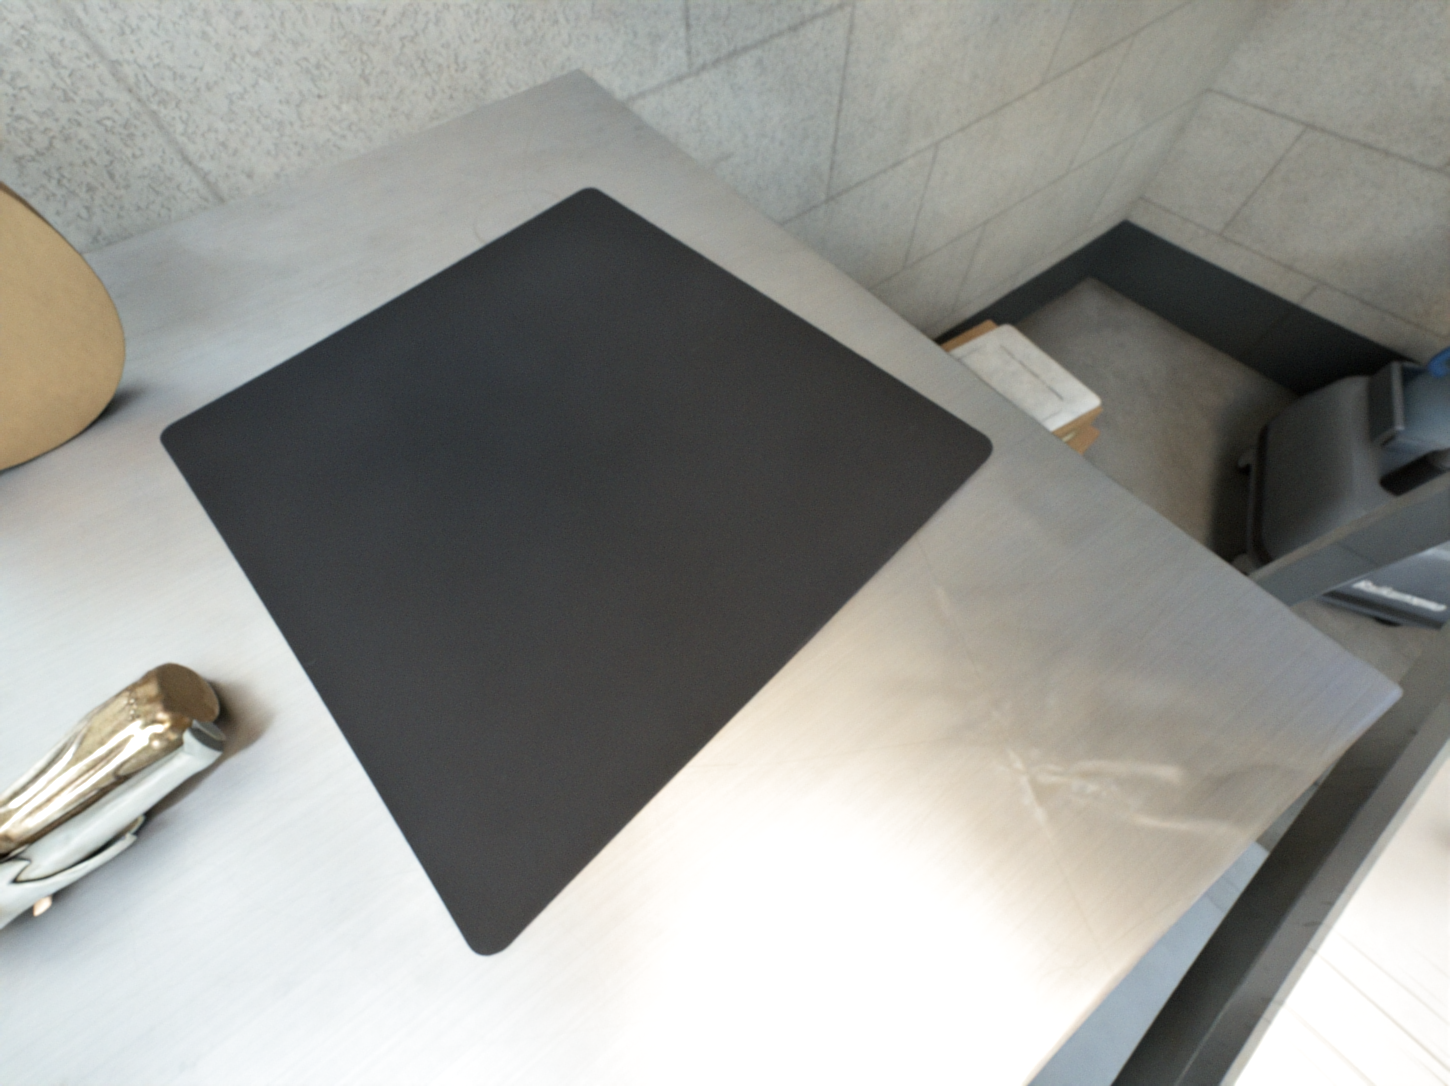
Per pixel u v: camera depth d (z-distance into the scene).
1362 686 0.220
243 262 0.382
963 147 0.870
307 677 0.246
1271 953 0.197
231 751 0.233
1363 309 1.176
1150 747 0.213
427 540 0.269
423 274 0.366
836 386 0.297
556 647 0.241
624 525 0.267
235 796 0.225
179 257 0.387
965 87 0.786
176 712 0.214
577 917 0.199
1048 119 0.946
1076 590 0.243
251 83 0.399
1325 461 0.969
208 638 0.257
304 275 0.372
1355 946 0.188
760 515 0.265
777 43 0.588
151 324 0.358
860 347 0.314
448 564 0.263
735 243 0.362
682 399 0.300
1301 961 0.188
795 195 0.743
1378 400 0.977
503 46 0.460
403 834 0.211
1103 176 1.192
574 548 0.263
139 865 0.217
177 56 0.374
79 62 0.357
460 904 0.200
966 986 0.184
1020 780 0.211
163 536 0.284
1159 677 0.224
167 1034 0.193
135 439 0.315
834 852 0.203
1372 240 1.121
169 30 0.366
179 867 0.215
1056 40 0.827
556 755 0.221
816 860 0.203
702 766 0.219
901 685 0.229
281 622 0.254
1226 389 1.344
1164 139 1.233
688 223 0.374
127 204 0.407
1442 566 0.880
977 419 0.287
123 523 0.289
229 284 0.372
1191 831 0.201
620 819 0.209
